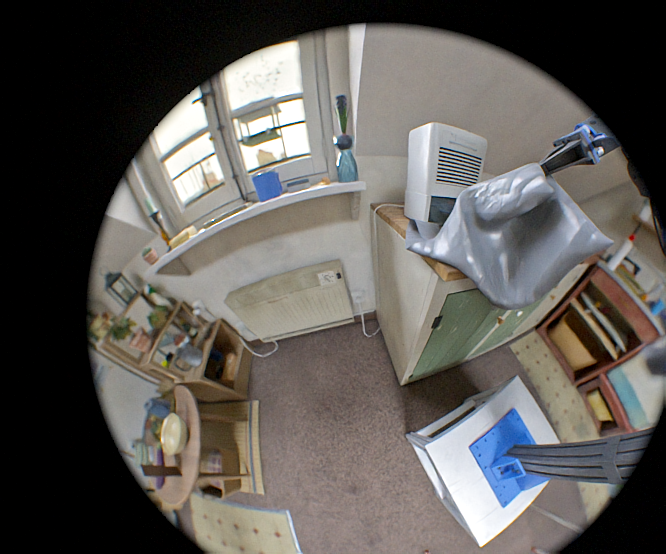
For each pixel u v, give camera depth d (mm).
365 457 636
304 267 703
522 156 361
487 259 219
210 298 630
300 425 729
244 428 655
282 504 405
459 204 189
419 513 420
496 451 295
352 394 867
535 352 962
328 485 522
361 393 872
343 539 315
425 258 291
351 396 859
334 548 270
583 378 617
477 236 217
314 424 741
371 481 550
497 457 283
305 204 515
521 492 194
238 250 535
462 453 317
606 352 558
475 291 335
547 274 147
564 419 576
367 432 726
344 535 333
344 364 994
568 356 804
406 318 500
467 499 225
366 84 148
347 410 805
